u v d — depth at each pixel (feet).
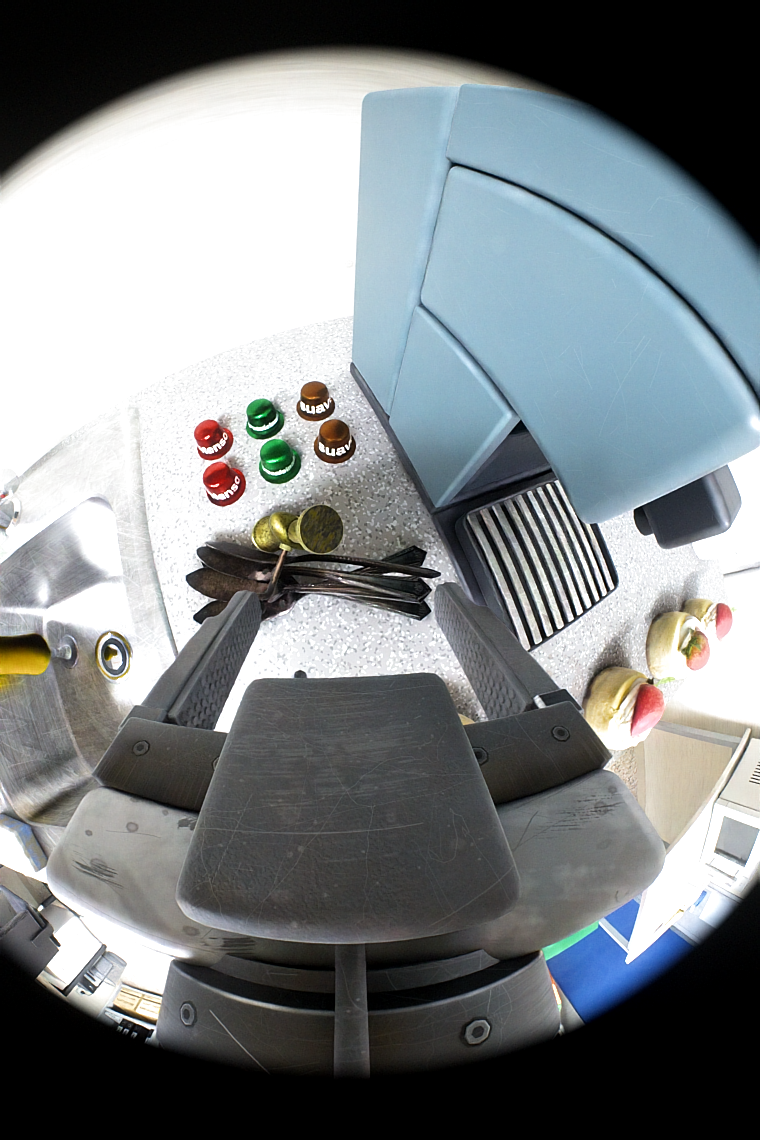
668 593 0.706
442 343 0.366
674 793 1.976
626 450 0.183
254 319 0.837
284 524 0.564
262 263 0.621
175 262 0.491
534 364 0.239
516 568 0.663
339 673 0.662
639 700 0.469
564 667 0.663
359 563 0.622
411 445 0.650
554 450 0.275
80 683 1.129
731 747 1.080
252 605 0.487
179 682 0.267
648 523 0.317
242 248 0.541
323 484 0.754
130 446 0.769
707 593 0.707
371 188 0.234
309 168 0.325
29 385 0.539
